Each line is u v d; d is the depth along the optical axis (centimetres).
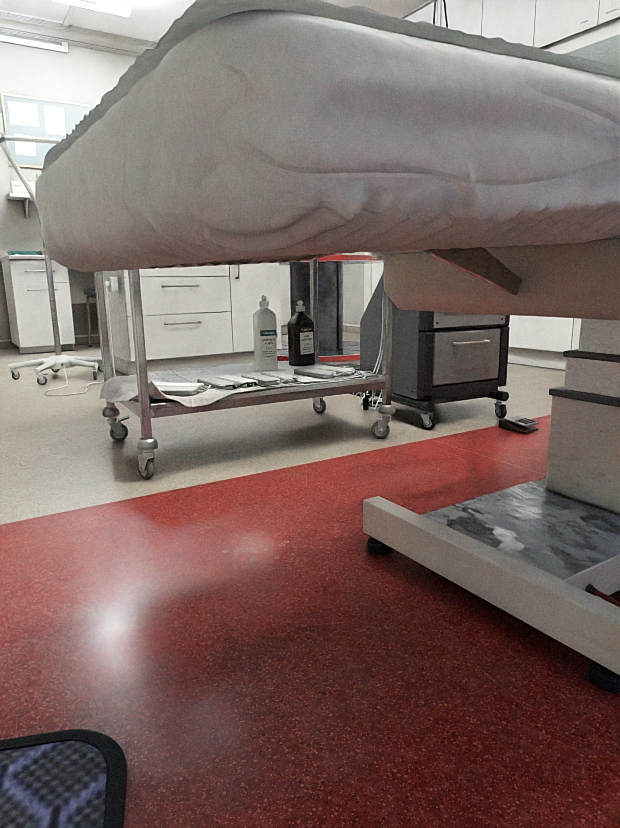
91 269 75.1
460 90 37.6
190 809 60.7
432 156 37.5
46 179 66.6
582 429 111.4
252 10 33.8
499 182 41.4
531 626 91.4
